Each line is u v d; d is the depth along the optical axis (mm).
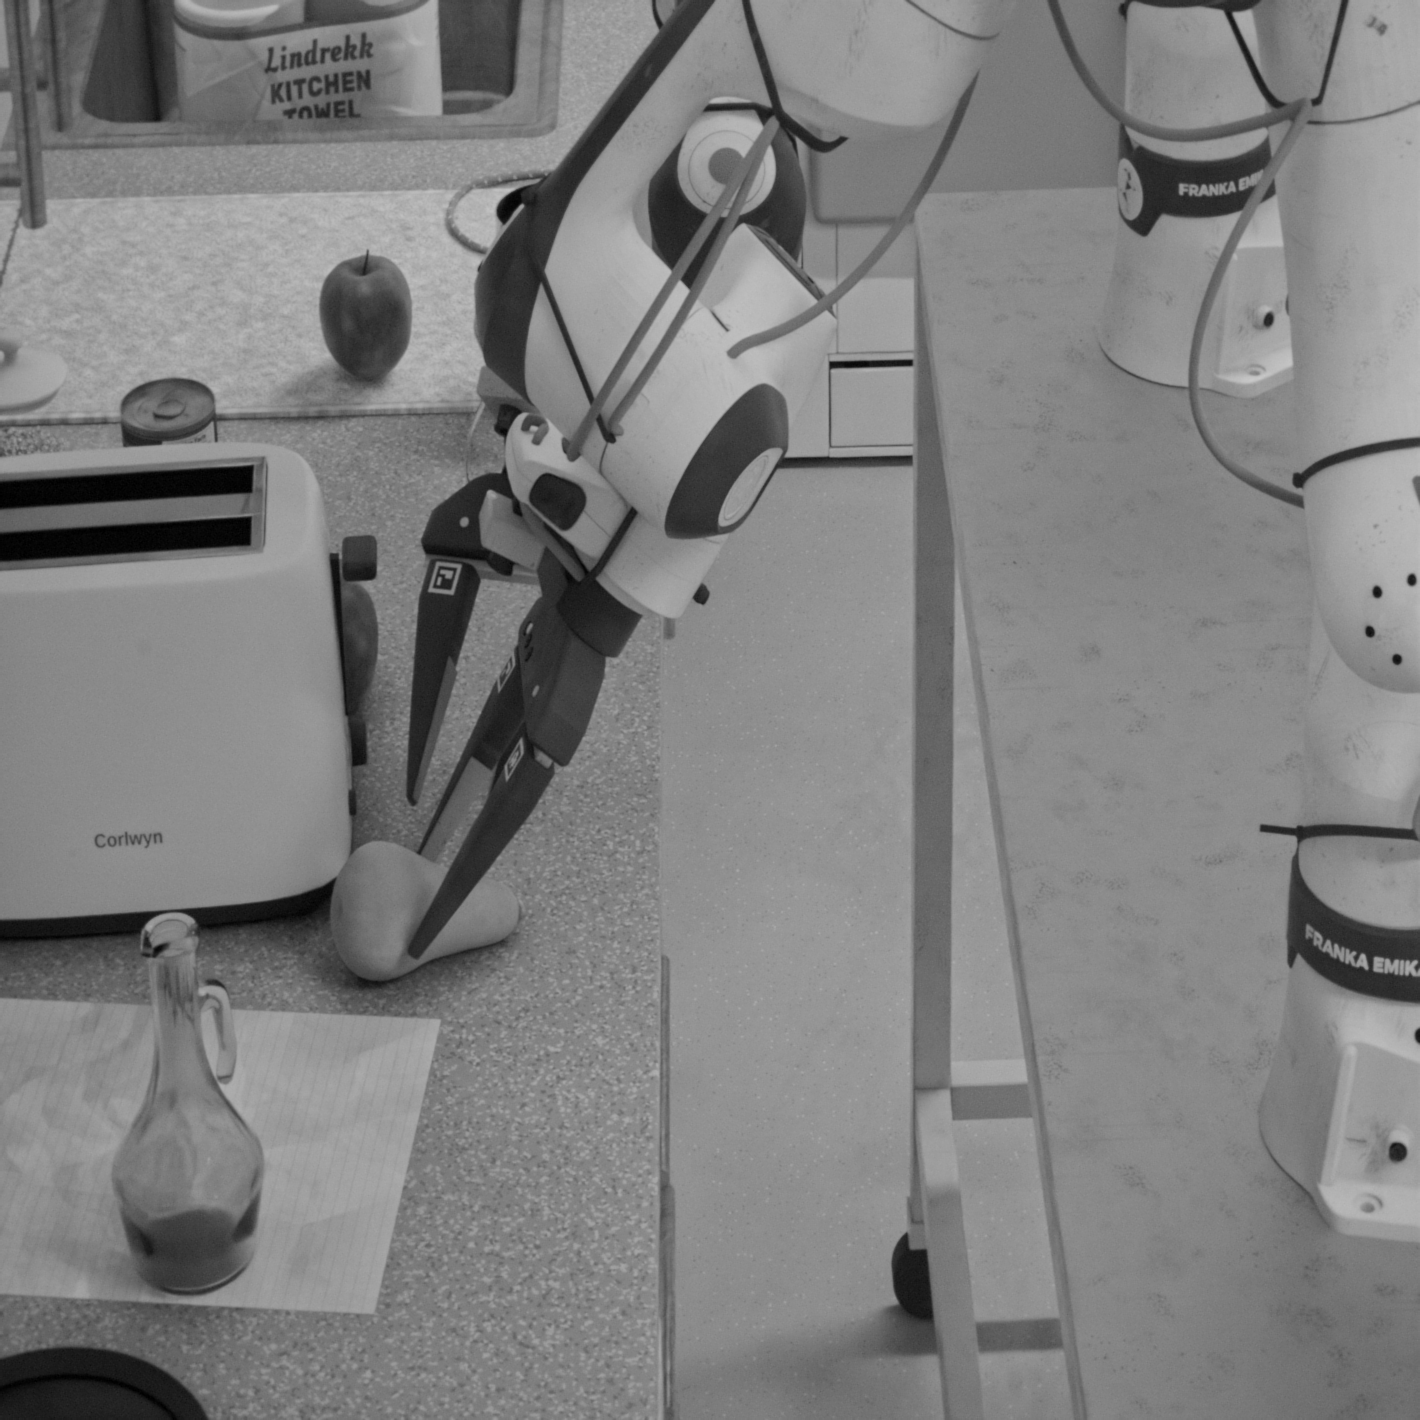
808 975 4189
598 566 2364
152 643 2443
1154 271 3095
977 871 4326
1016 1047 4088
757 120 2560
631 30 3548
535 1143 2355
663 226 2540
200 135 3392
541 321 2267
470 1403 2185
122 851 2492
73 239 3249
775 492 4951
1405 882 2282
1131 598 2872
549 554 2392
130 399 2825
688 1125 4002
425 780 2649
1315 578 2175
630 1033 2435
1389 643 2146
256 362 3084
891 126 2170
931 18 2135
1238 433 3050
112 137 3392
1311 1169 2356
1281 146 2112
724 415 2253
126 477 2539
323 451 2986
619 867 2568
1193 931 2563
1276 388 3103
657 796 2629
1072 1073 2453
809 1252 3850
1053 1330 3757
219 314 3145
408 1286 2260
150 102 3812
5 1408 2162
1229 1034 2480
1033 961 2542
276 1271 2271
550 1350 2216
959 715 4561
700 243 2190
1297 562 2905
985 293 3231
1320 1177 2348
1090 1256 2322
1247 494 2980
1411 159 2124
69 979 2488
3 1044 2438
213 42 3449
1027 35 4735
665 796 4447
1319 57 2112
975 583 2892
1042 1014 2499
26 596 2431
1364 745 2268
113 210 3287
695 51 2206
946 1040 3648
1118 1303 2290
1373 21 2098
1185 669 2799
